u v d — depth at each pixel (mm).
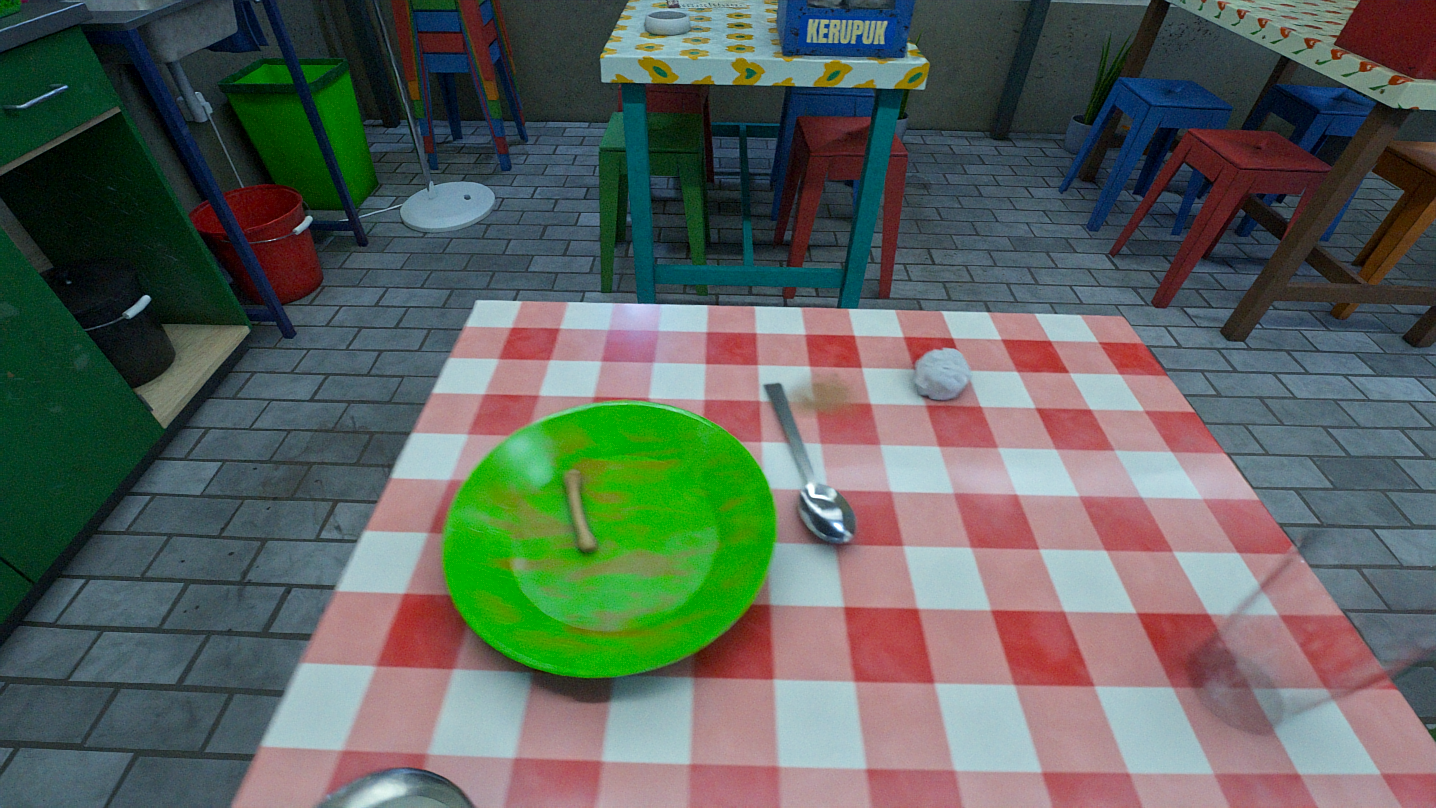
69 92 1189
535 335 639
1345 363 1790
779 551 459
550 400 571
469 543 434
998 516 483
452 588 400
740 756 360
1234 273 2135
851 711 379
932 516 483
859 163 1717
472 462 517
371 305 1939
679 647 376
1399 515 1398
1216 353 1816
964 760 359
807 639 411
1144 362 619
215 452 1497
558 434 509
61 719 1055
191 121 2020
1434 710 1088
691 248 1886
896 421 556
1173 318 1935
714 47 1388
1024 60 2704
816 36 1325
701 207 1804
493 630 383
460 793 307
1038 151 2861
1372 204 2543
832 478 509
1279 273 1690
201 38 1491
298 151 2206
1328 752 361
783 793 347
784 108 2362
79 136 1354
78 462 1232
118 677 1109
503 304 677
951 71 2845
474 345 626
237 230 1585
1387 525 1380
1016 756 361
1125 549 463
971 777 353
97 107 1247
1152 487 505
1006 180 2633
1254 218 2116
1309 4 1865
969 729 371
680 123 1834
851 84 1361
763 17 1589
